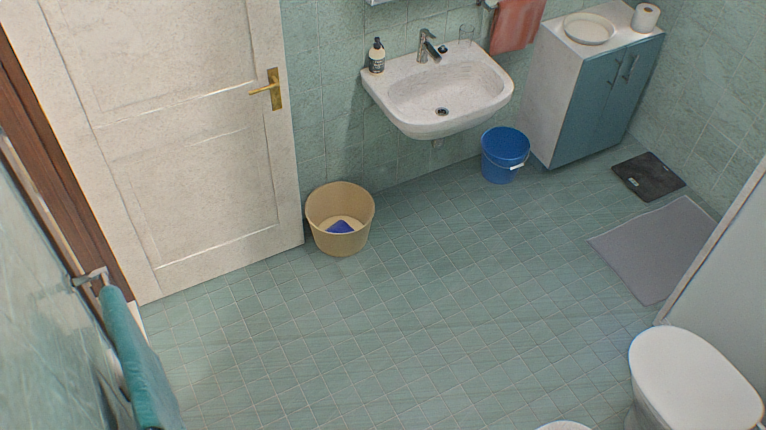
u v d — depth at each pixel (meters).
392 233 3.275
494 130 3.480
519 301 3.024
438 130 2.589
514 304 3.013
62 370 1.003
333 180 3.220
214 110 2.375
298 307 2.983
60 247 1.358
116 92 2.138
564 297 3.043
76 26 1.920
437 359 2.823
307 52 2.583
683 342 2.381
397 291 3.049
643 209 3.409
